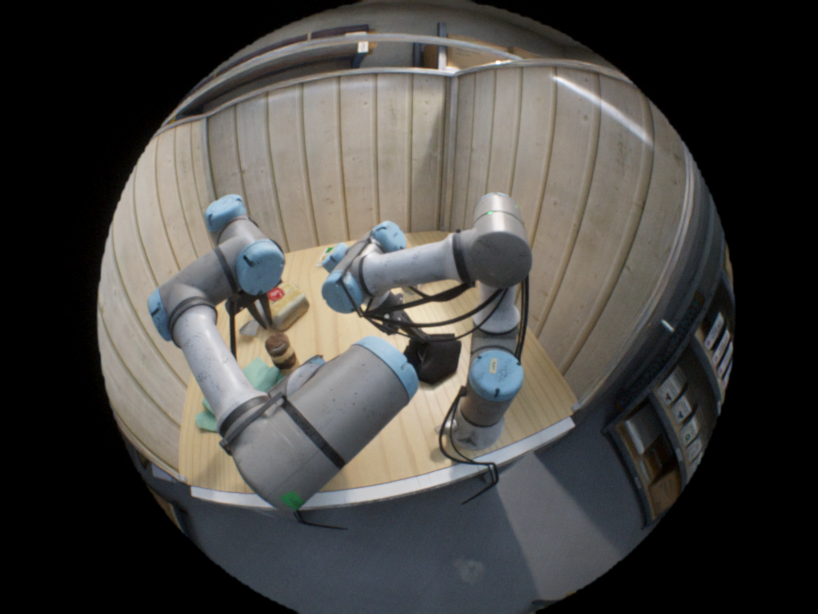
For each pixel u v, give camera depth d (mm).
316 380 198
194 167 579
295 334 725
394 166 970
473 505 1027
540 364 659
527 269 275
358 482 437
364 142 865
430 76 713
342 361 212
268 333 723
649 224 298
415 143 920
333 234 1101
